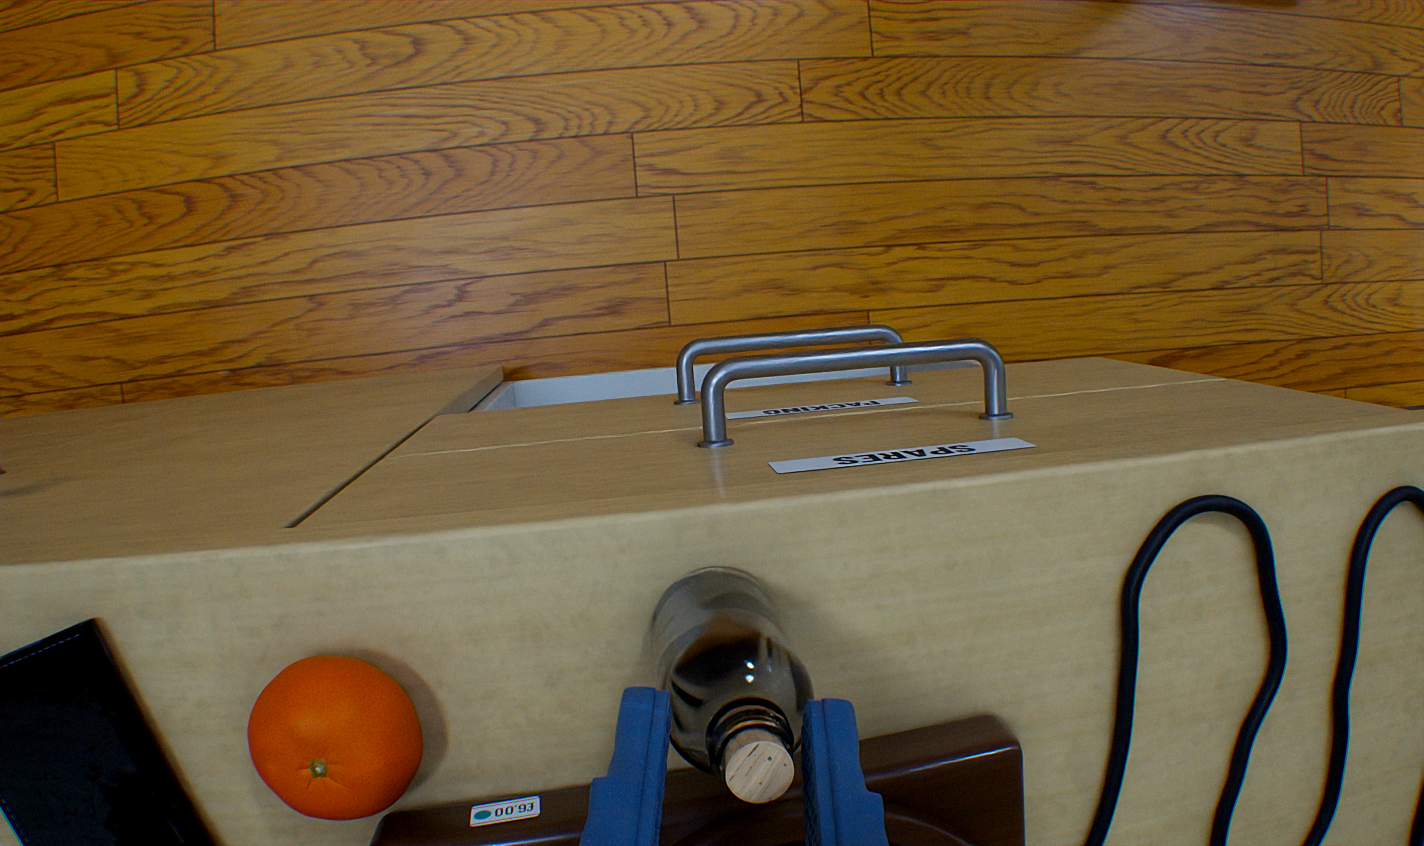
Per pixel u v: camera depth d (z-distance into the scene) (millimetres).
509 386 1004
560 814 288
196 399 948
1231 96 1197
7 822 288
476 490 364
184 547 292
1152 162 1196
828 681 317
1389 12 1211
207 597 287
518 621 301
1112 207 1197
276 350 1094
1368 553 339
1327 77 1212
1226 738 342
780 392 595
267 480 420
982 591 319
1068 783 335
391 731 270
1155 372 560
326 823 302
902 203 1163
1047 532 319
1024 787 333
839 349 425
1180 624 331
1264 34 1191
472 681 302
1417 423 336
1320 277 1252
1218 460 324
